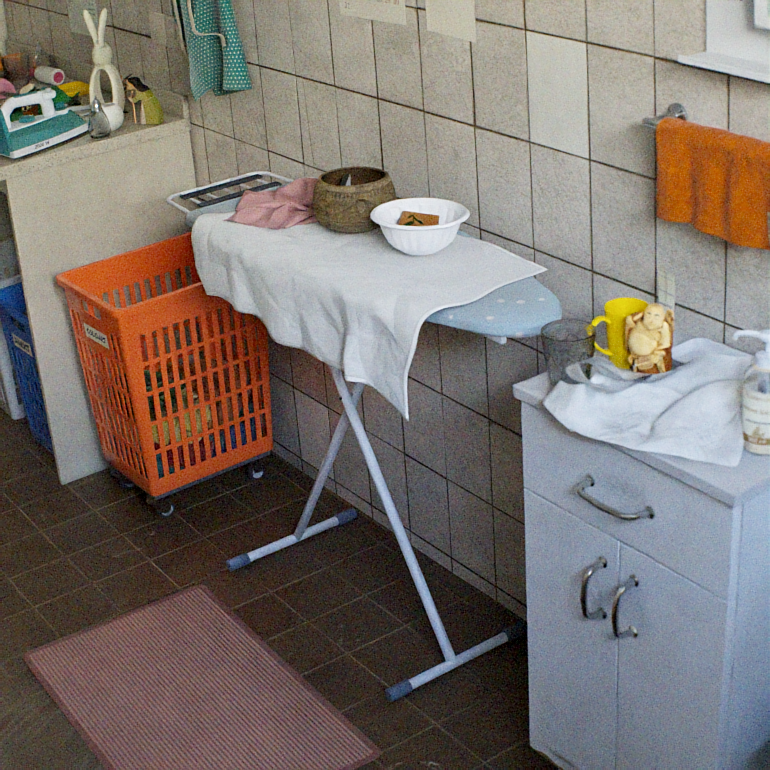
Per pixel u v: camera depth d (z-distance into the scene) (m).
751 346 2.250
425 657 2.974
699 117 2.185
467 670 2.925
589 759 2.403
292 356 3.569
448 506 3.178
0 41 4.526
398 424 3.243
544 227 2.593
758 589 2.015
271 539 3.442
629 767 2.310
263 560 3.360
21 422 4.113
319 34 3.007
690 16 2.130
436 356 3.025
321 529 3.436
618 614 2.142
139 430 3.395
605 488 2.138
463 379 2.969
